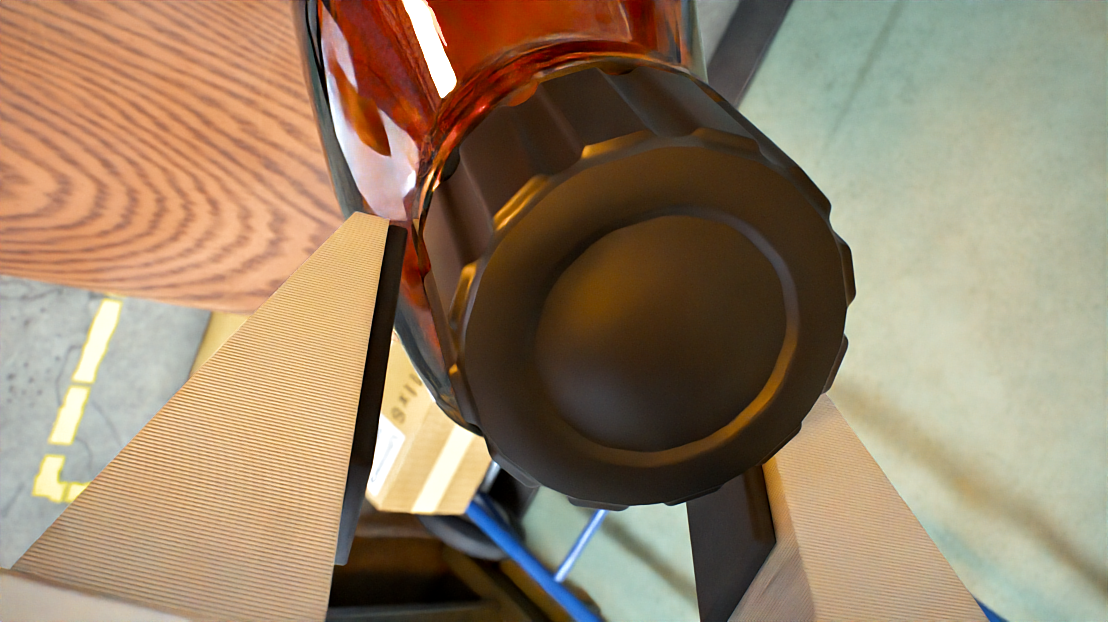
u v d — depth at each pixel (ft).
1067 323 5.064
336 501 0.269
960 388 5.339
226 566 0.243
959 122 5.520
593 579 6.462
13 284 4.356
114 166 1.177
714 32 6.366
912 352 5.514
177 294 1.304
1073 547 4.895
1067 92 5.197
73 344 4.666
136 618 0.212
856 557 0.305
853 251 5.783
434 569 7.025
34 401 4.659
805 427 0.349
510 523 6.431
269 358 0.303
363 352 0.317
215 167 1.260
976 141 5.453
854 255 5.776
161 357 4.998
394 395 5.455
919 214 5.589
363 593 6.690
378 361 0.326
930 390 5.430
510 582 6.819
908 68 5.725
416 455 5.392
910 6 5.760
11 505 4.807
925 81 5.659
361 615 5.783
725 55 6.383
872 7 5.894
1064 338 5.063
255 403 0.288
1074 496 4.929
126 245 1.230
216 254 1.315
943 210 5.514
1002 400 5.204
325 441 0.284
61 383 4.711
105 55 1.112
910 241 5.600
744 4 6.351
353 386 0.304
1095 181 5.065
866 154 5.810
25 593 0.208
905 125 5.697
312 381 0.301
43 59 1.069
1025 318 5.190
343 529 0.310
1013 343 5.210
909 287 5.571
